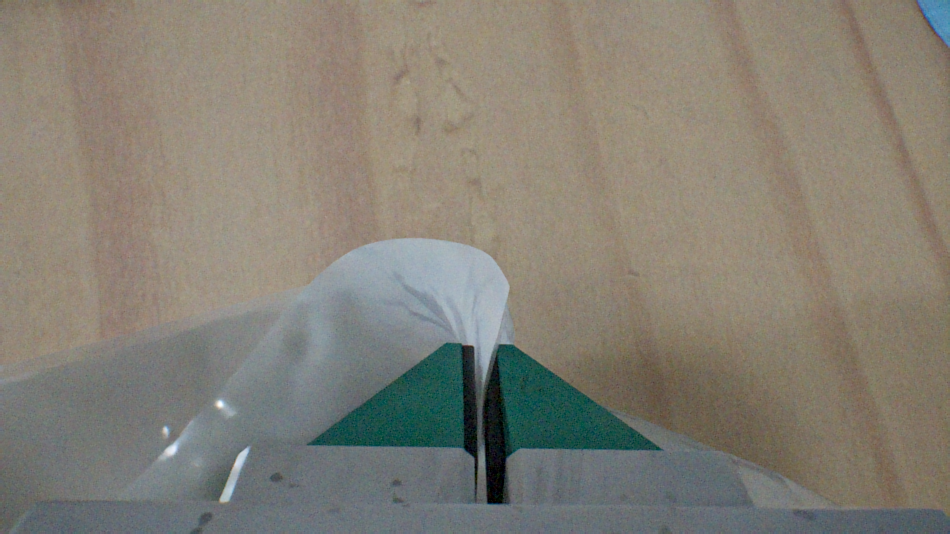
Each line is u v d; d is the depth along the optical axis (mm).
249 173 214
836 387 207
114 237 206
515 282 210
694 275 214
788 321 212
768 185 224
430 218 214
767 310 212
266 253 207
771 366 207
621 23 238
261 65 225
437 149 220
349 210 213
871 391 207
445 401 87
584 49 234
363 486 66
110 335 198
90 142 214
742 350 208
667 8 241
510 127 224
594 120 227
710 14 241
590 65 232
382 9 234
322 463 68
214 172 214
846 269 217
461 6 236
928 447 203
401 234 212
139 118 217
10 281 200
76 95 218
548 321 207
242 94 222
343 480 66
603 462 71
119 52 223
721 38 239
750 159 226
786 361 208
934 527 52
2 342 196
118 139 215
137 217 208
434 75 228
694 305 211
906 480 200
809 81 236
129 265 204
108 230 206
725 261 216
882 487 199
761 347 209
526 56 232
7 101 216
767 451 200
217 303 202
